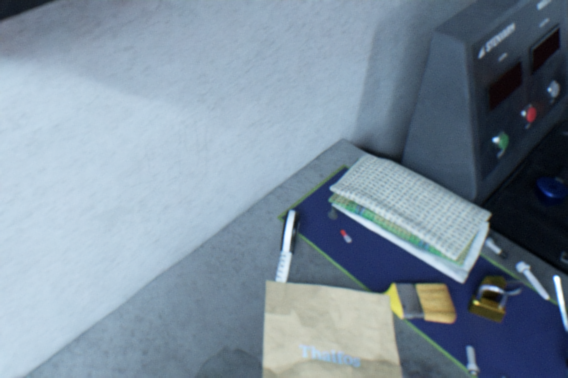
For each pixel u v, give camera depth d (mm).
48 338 731
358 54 979
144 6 600
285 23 789
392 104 1179
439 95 895
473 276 804
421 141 958
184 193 800
